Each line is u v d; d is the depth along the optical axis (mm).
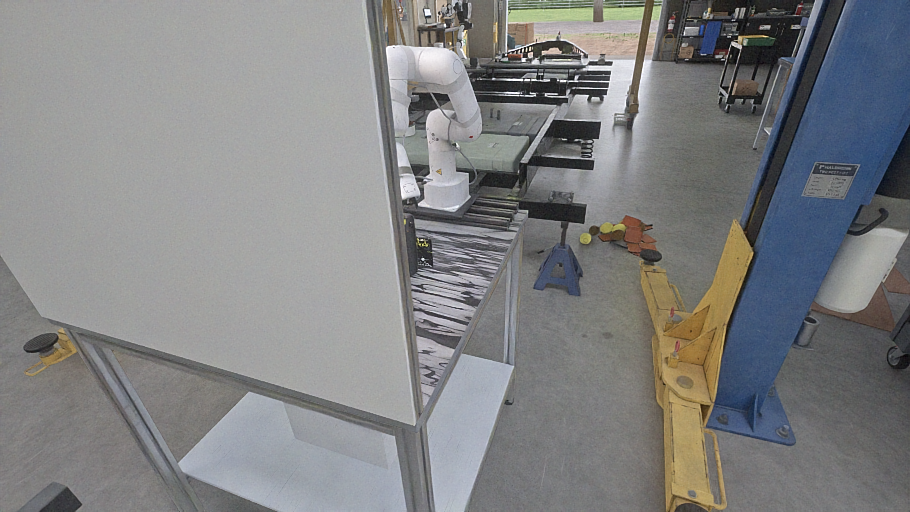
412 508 863
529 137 3310
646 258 2449
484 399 1535
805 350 2030
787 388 1839
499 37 11940
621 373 1934
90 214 709
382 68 444
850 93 1133
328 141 481
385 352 628
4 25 563
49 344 1953
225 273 664
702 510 1244
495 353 2063
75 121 608
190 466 1343
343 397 722
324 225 545
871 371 1910
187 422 1769
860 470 1522
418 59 1034
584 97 7240
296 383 751
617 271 2649
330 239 554
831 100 1152
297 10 418
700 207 3408
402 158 1080
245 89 484
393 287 558
